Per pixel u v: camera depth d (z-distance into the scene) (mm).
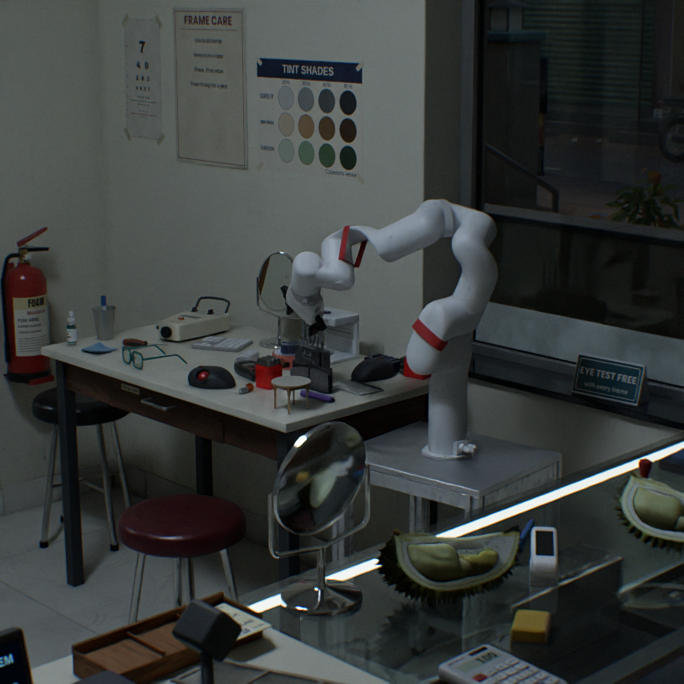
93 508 5249
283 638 2083
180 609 2085
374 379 4010
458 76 4142
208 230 4848
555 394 3868
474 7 4074
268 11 4462
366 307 4363
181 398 3937
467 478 3517
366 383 3997
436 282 4222
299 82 4412
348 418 3847
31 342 4953
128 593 4519
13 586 4571
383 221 4253
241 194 4695
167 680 1958
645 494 2372
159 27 4859
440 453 3659
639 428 3713
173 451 5197
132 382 4092
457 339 3605
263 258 4668
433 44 4051
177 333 4437
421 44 4034
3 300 4915
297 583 2246
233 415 3785
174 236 4987
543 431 3945
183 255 4968
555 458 3678
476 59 4115
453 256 4254
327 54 4307
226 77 4645
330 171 4378
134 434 5356
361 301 4375
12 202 5001
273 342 4395
